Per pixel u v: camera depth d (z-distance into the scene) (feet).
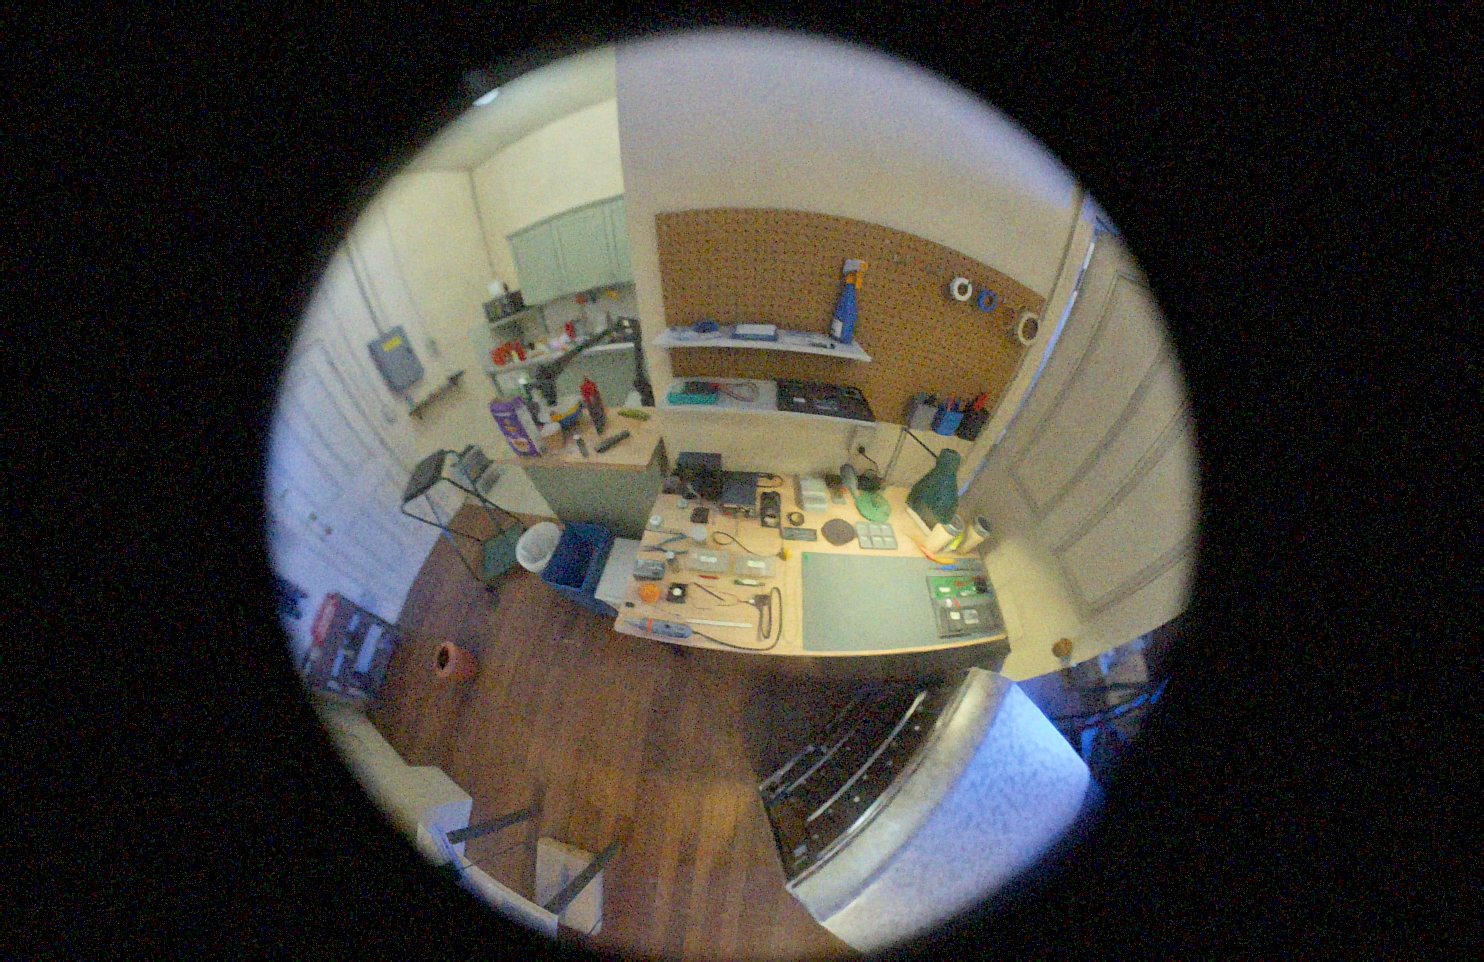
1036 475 2.061
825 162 1.077
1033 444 2.102
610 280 5.693
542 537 4.543
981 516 2.521
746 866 1.942
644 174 1.232
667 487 3.522
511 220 4.316
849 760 2.047
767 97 0.683
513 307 5.875
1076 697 2.454
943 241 1.318
